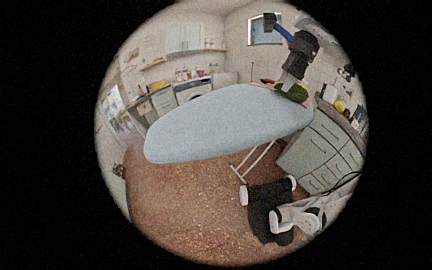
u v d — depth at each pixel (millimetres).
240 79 1370
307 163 412
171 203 426
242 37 747
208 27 636
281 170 774
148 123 1046
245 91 230
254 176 760
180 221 293
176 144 75
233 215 440
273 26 60
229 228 324
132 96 561
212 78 1091
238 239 213
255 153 994
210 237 218
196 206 480
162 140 78
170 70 894
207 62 1241
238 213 456
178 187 600
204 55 1097
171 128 96
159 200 392
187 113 127
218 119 111
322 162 281
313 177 353
